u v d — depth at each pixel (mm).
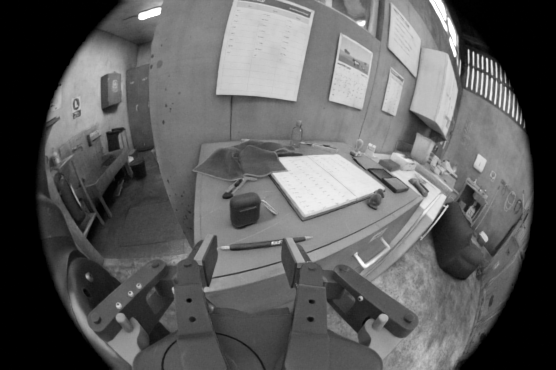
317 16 321
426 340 415
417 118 963
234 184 305
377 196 310
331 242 234
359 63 505
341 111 648
